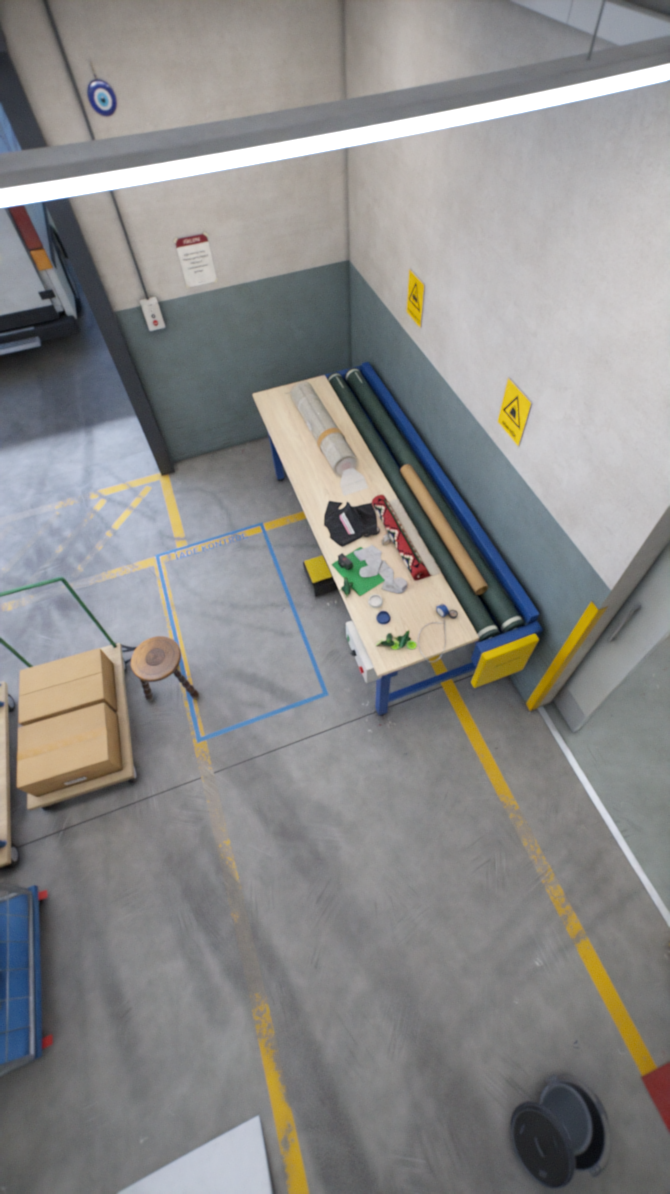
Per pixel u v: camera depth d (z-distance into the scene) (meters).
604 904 2.809
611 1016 2.565
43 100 2.761
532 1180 2.294
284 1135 2.383
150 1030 2.591
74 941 2.798
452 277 2.674
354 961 2.709
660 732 3.293
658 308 1.641
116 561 4.157
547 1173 2.245
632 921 2.766
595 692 2.923
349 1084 2.463
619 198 1.655
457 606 2.897
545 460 2.424
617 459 1.998
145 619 3.860
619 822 3.022
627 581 2.256
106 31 2.663
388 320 3.580
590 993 2.613
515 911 2.804
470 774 3.194
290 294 3.949
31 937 2.636
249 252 3.628
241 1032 2.574
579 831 3.003
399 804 3.114
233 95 2.992
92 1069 2.526
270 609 3.871
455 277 2.648
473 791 3.140
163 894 2.900
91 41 2.670
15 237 4.653
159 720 3.440
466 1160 2.327
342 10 2.897
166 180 3.170
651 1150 2.334
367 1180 2.305
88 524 4.377
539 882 2.873
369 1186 2.296
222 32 2.799
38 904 2.762
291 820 3.085
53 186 0.865
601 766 3.193
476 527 3.166
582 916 2.783
